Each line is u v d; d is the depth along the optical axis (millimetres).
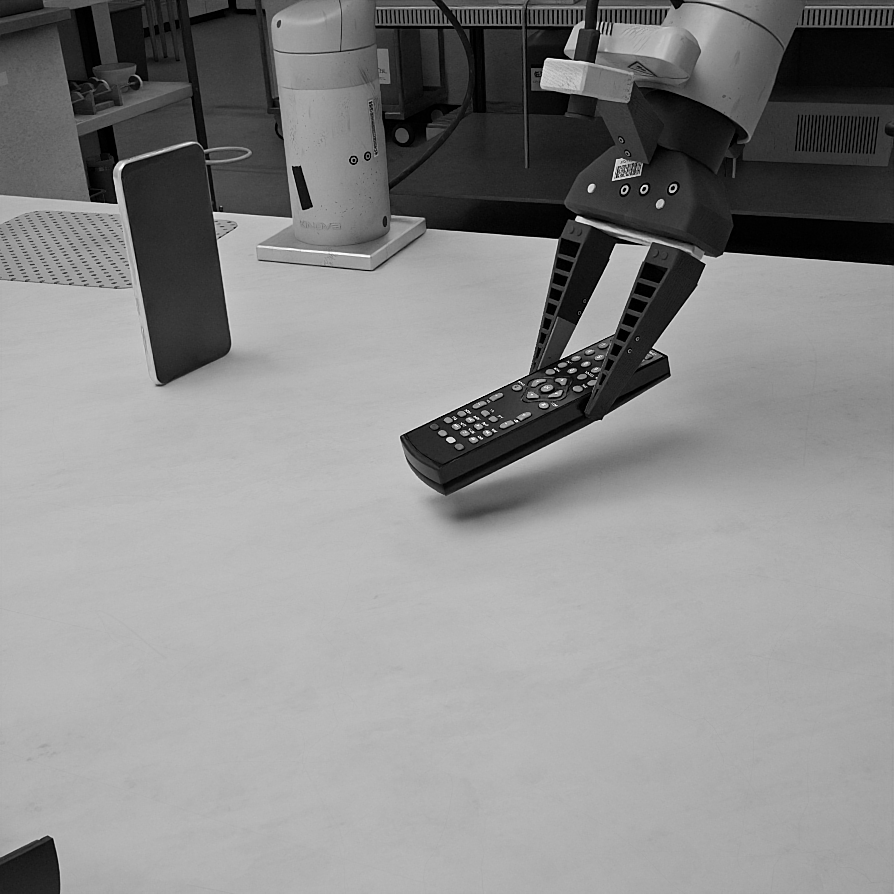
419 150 3887
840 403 786
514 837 462
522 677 549
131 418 820
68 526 693
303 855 460
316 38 1009
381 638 581
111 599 623
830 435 746
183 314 866
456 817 473
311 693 547
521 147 3854
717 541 644
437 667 559
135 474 746
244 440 781
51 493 730
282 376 871
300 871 453
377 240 1103
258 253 1110
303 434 785
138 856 463
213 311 889
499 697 537
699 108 656
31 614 615
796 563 621
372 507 695
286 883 448
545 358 714
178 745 519
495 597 607
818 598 593
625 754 500
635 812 471
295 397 837
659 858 449
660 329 666
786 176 3389
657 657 557
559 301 709
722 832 459
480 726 521
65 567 653
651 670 549
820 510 667
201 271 870
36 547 674
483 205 4103
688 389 817
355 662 565
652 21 2914
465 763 500
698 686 537
